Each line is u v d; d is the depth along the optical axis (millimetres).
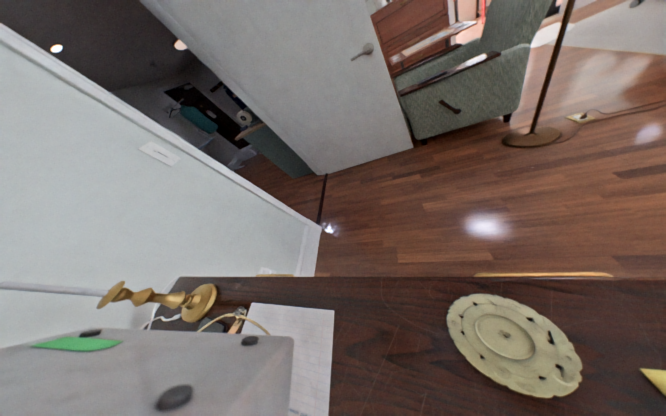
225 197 891
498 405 146
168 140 746
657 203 721
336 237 1369
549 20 2175
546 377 142
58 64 558
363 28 1005
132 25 1780
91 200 527
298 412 198
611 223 742
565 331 155
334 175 2000
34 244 430
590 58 1436
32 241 429
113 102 638
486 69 1086
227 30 1047
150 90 3246
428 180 1339
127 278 534
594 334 148
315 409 194
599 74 1288
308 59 1143
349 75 1206
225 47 1116
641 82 1102
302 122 1524
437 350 182
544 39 1928
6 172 431
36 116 496
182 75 3901
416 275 941
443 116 1365
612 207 774
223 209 861
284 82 1266
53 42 1433
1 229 403
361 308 241
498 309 179
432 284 223
